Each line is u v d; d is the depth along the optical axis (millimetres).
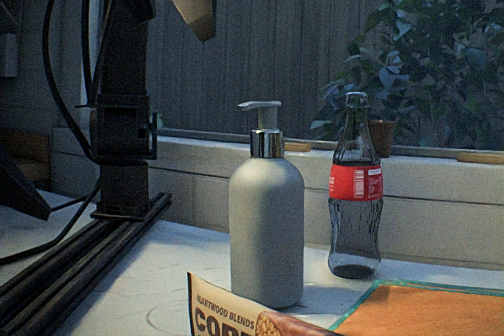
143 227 595
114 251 471
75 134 561
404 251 635
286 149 714
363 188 481
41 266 400
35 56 909
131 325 350
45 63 515
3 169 213
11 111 942
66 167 869
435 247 620
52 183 887
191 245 569
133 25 555
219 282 461
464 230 608
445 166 619
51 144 887
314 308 414
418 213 629
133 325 350
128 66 559
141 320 361
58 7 892
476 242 602
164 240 579
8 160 218
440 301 419
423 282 471
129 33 555
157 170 782
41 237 531
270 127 421
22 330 273
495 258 593
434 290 444
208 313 292
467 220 607
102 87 553
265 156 414
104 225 551
